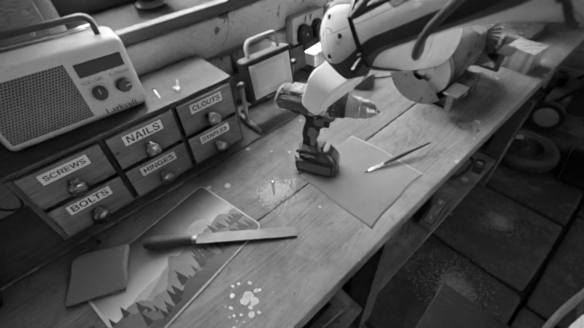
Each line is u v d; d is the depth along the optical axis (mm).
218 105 766
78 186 600
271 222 687
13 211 746
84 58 565
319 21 1047
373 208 699
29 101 550
